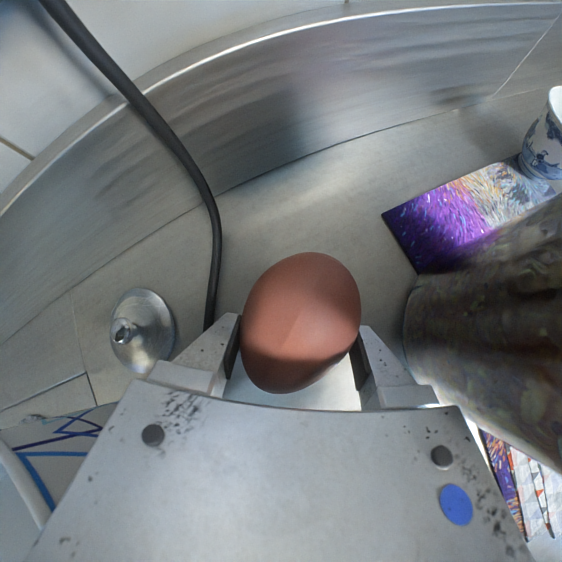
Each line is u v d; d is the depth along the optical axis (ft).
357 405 0.411
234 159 0.450
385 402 0.220
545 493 0.256
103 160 0.292
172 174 0.408
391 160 0.506
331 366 0.299
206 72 0.244
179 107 0.280
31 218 0.291
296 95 0.344
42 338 0.555
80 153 0.256
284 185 0.528
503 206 0.428
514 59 0.340
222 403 0.180
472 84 0.413
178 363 0.268
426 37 0.265
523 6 0.206
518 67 0.370
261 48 0.237
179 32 0.213
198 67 0.232
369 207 0.490
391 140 0.519
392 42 0.269
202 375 0.246
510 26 0.248
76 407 0.490
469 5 0.208
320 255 0.331
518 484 0.281
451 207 0.449
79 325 0.538
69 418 0.235
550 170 0.343
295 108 0.374
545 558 0.224
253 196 0.533
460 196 0.451
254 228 0.515
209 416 0.167
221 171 0.469
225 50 0.225
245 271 0.498
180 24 0.204
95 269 0.554
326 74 0.314
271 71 0.280
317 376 0.299
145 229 0.524
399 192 0.487
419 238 0.448
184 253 0.528
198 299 0.500
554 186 0.421
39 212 0.293
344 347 0.293
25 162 0.251
